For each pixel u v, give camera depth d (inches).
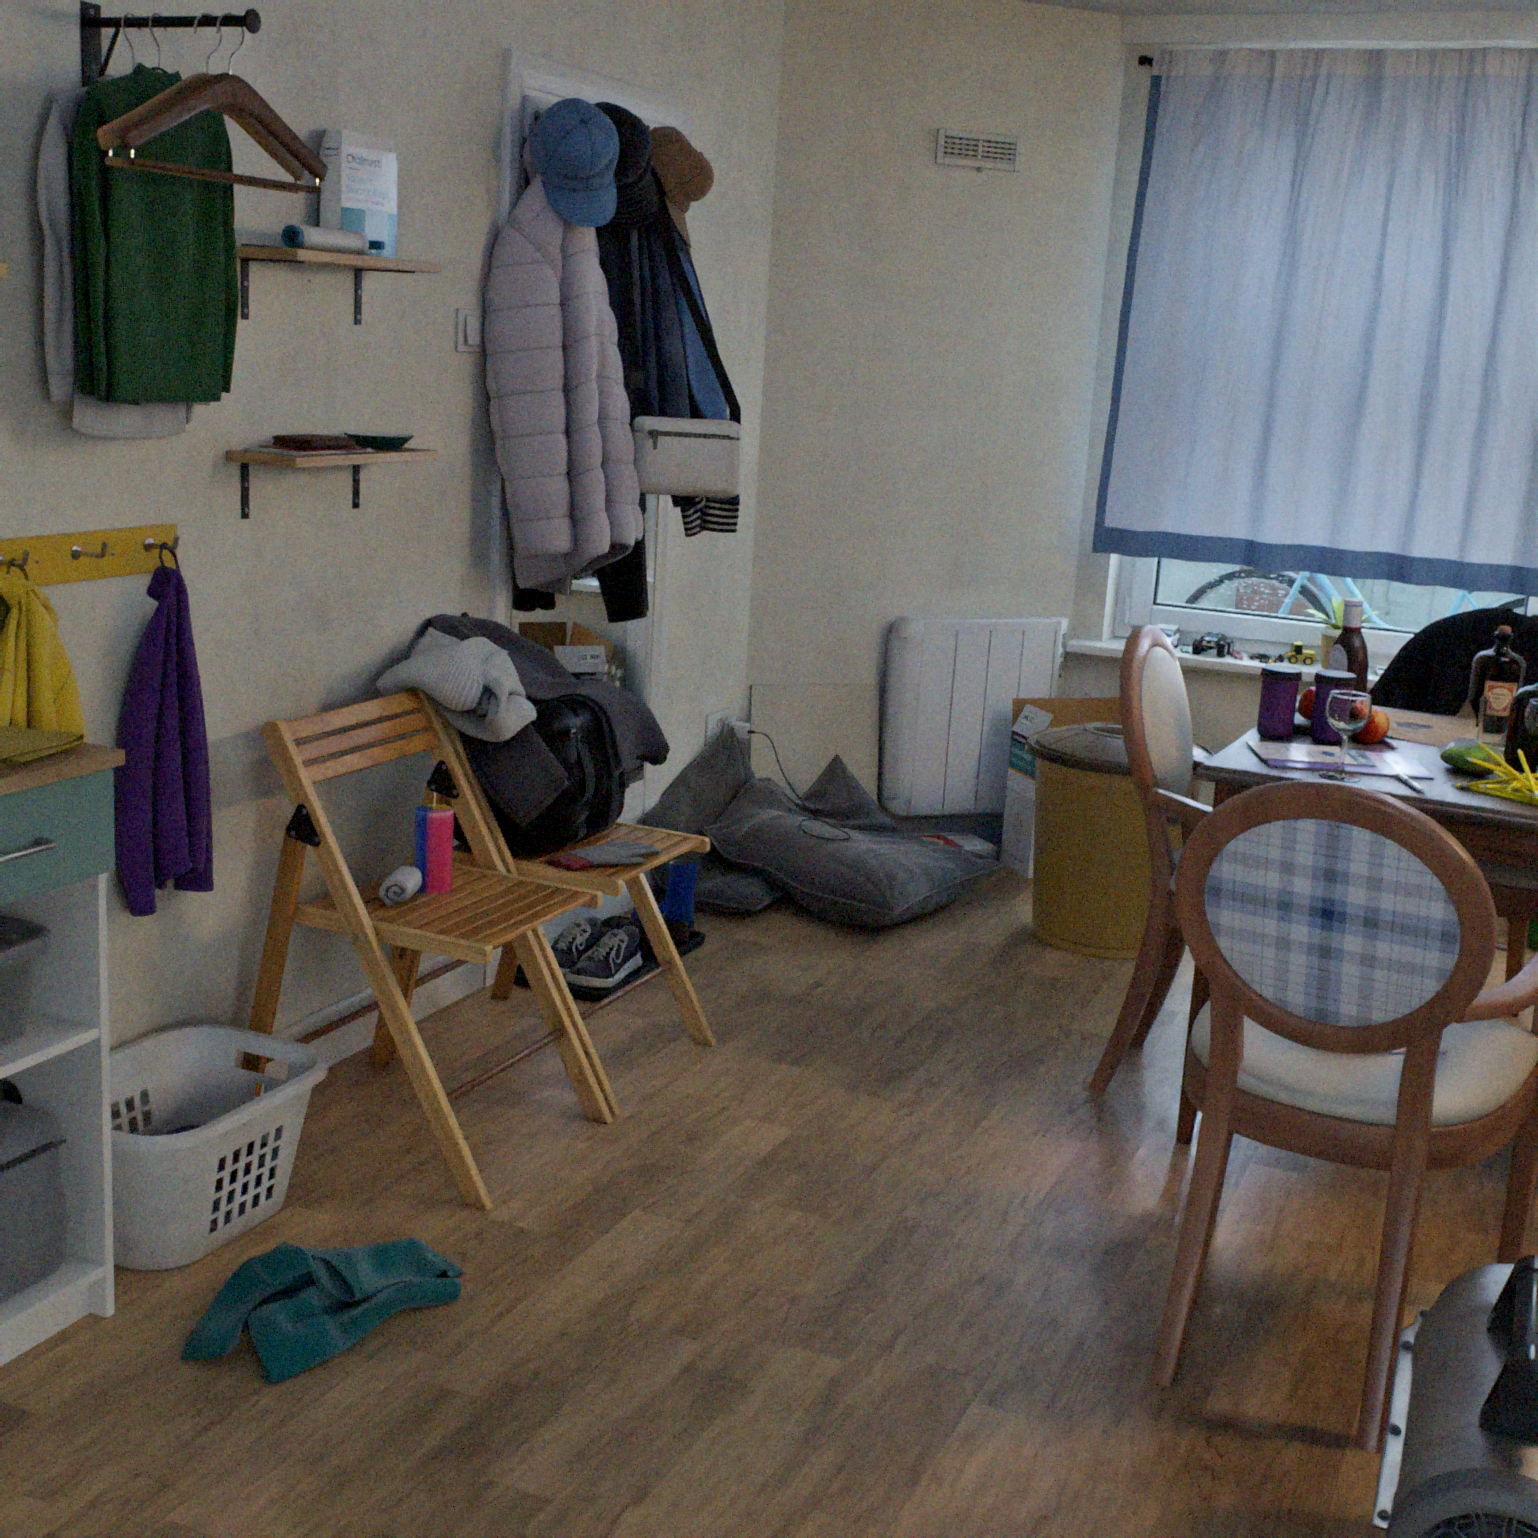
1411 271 200.03
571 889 137.74
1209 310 208.44
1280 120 202.47
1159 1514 97.76
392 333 143.26
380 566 146.18
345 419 139.56
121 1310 111.24
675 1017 163.98
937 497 215.49
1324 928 101.47
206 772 126.27
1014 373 215.40
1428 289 200.09
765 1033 161.53
